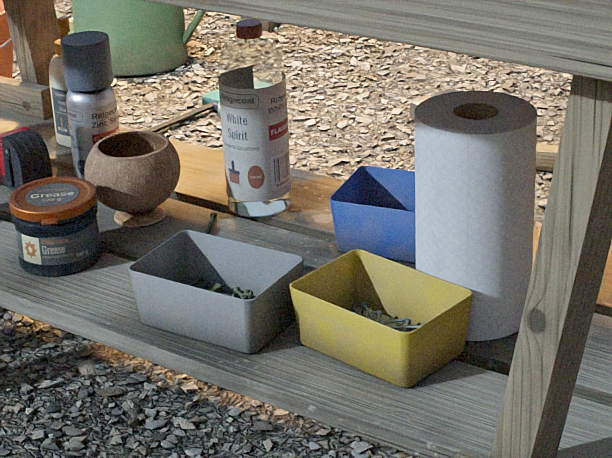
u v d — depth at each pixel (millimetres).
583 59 881
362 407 1303
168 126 2772
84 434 1796
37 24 2043
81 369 1938
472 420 1274
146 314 1450
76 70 1730
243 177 1673
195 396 1860
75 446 1760
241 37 1622
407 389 1328
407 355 1303
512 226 1358
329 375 1358
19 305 1537
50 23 2065
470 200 1337
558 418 1138
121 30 3035
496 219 1346
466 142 1311
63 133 1930
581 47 878
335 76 3012
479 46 924
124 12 3017
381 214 1548
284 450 1745
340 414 1300
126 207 1656
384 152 2626
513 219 1355
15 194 1587
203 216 1708
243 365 1382
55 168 1871
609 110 946
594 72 880
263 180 1672
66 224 1551
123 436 1791
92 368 1936
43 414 1844
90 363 1945
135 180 1632
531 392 1083
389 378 1332
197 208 1731
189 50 3255
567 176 987
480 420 1273
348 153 2629
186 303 1408
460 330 1359
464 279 1376
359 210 1557
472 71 3023
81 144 1775
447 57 3112
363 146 2657
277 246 1623
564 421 1160
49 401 1871
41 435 1784
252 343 1390
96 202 1602
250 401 1854
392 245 1563
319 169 2562
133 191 1637
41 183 1617
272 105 1637
